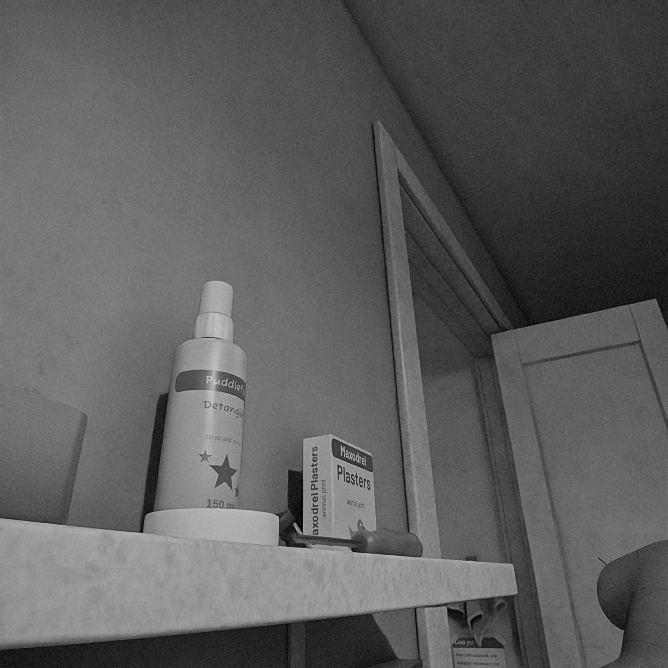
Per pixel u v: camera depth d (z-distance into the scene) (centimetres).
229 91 49.5
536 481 128.4
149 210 35.5
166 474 25.3
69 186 30.0
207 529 17.9
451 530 153.2
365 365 60.0
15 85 28.4
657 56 107.9
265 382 41.9
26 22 30.2
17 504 11.8
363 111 87.7
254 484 37.3
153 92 39.2
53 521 12.5
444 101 118.2
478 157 134.1
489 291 141.4
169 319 34.4
